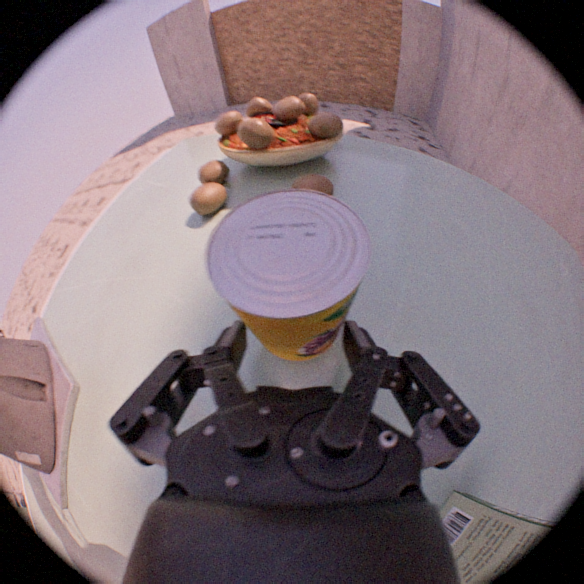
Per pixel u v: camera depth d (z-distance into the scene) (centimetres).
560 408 7.9
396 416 13.5
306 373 15.9
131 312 19.7
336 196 25.1
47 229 249.5
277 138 23.6
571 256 18.1
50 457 7.7
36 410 9.0
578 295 13.8
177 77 277.2
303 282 7.9
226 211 25.4
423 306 17.5
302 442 5.3
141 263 22.9
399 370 9.0
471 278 18.3
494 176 95.5
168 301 19.9
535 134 34.0
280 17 139.7
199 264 21.7
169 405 7.3
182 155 38.5
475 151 118.7
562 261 17.8
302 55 228.4
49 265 168.0
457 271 18.9
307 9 114.5
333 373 15.7
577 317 12.2
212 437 5.3
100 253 25.6
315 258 8.4
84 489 8.5
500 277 18.0
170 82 289.3
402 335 16.5
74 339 18.6
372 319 17.4
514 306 16.0
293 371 16.0
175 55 209.7
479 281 18.1
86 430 12.9
